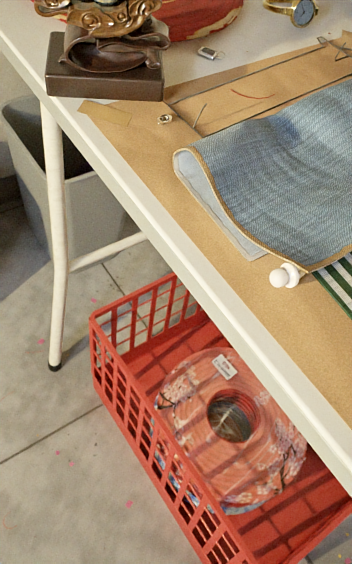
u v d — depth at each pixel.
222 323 0.339
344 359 0.322
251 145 0.409
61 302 0.963
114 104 0.446
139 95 0.443
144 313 1.252
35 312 1.212
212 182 0.378
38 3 0.394
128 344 1.194
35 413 1.068
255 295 0.342
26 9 0.520
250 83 0.495
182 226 0.371
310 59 0.537
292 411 0.308
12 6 0.520
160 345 1.198
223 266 0.354
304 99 0.452
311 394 0.304
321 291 0.352
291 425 1.001
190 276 0.352
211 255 0.358
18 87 1.198
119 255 1.351
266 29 0.564
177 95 0.467
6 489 0.975
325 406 0.301
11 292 1.236
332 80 0.519
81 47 0.437
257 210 0.385
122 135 0.423
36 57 0.472
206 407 0.994
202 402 0.999
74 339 1.183
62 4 0.394
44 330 1.187
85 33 0.411
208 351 1.076
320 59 0.540
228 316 0.332
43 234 1.257
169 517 0.984
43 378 1.116
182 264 0.356
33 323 1.194
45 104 0.458
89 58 0.438
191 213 0.380
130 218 1.436
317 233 0.372
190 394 1.007
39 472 1.001
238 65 0.512
